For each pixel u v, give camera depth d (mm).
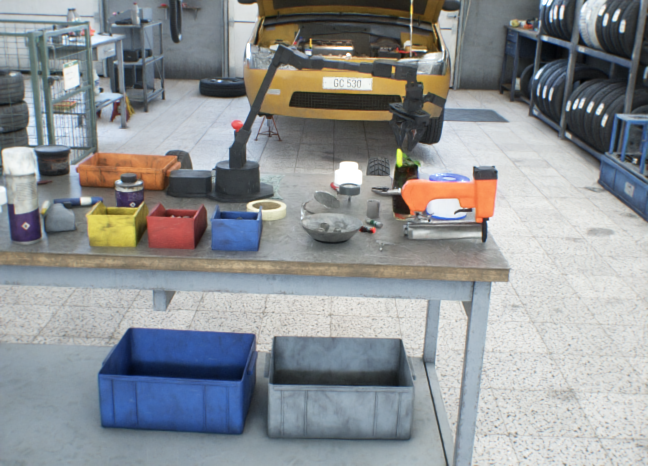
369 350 2361
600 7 6379
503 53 10356
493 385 2855
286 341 2344
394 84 5630
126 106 7885
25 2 10158
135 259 1693
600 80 6813
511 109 8994
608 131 5880
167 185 2215
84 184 2189
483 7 10164
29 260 1697
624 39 5688
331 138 7062
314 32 6370
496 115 8526
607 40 6076
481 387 2838
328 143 6849
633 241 4512
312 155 6375
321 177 2386
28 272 1744
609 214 5025
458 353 3090
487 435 2541
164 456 2020
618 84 6226
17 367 2440
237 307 3443
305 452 2058
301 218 1959
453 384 2853
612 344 3213
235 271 1699
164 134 6987
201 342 2365
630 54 5723
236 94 9172
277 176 2374
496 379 2899
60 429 2122
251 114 2094
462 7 10070
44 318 3271
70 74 5371
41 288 3573
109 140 6669
